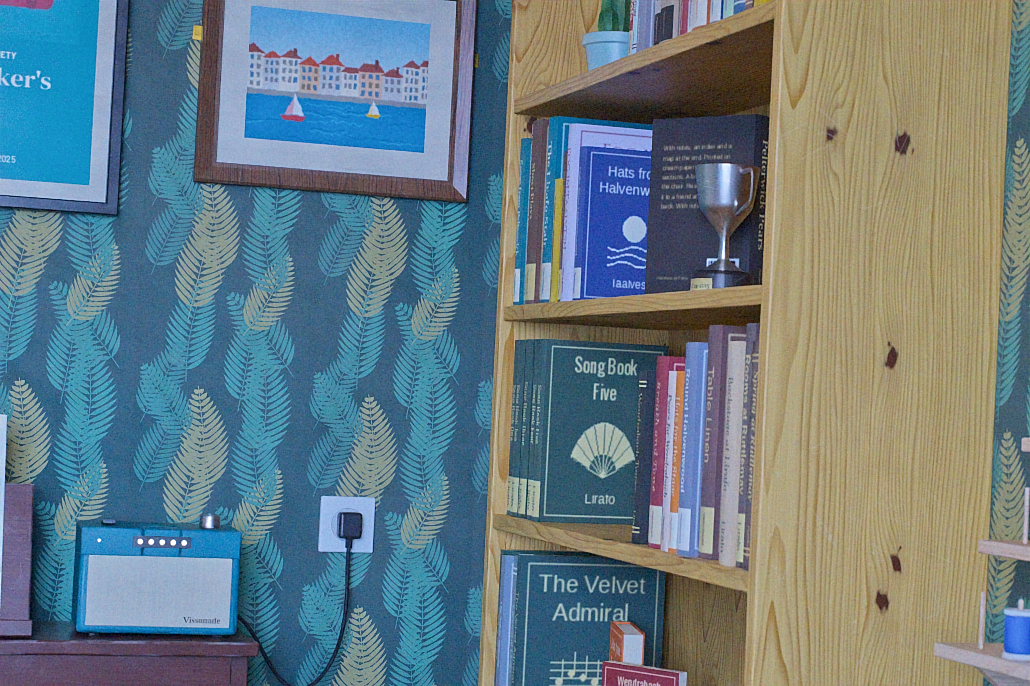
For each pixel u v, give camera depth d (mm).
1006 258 2305
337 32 3169
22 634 2785
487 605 3118
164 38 3100
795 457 2234
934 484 2284
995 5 2314
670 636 3137
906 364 2275
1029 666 1947
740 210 2635
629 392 3017
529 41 3147
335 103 3167
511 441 3110
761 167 2748
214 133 3103
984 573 2302
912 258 2279
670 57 2555
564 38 3164
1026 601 2228
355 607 3180
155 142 3094
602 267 2896
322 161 3160
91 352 3063
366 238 3191
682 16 2566
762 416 2225
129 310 3080
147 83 3092
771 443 2225
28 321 3035
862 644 2256
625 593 3069
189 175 3109
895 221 2273
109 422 3069
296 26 3149
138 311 3084
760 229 2749
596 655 3054
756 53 2496
